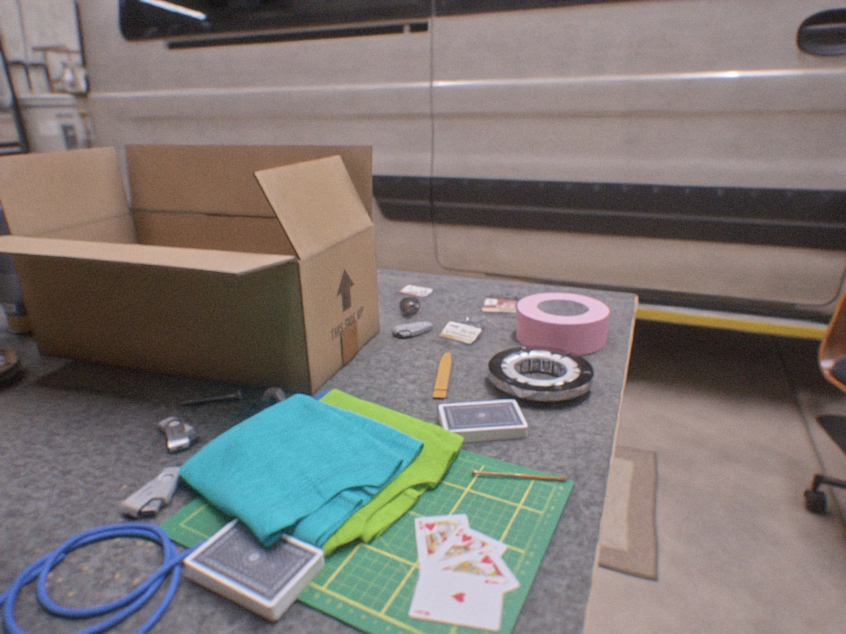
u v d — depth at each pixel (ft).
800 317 6.424
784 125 5.772
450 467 1.784
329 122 7.796
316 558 1.373
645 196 6.450
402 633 1.227
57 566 1.438
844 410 7.059
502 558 1.424
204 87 8.416
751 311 6.605
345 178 2.587
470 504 1.618
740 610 4.329
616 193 6.566
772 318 6.542
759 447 6.344
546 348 2.460
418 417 2.091
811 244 5.987
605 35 6.150
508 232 7.317
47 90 19.272
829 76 5.472
